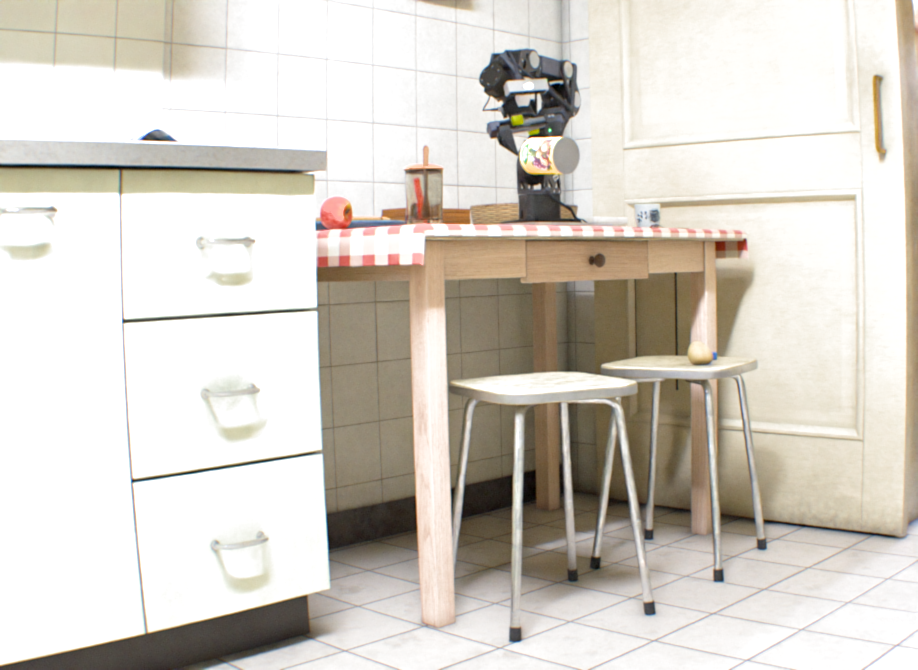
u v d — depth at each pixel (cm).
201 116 245.4
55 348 162.3
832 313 281.3
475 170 313.0
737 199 296.4
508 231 218.6
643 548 220.8
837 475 282.2
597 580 247.4
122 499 171.8
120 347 171.3
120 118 228.5
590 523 303.0
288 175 195.8
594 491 341.8
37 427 160.0
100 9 222.5
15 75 208.3
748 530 289.3
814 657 191.6
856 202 274.1
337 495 279.1
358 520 283.5
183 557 180.7
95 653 175.0
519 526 208.0
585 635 209.6
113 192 169.3
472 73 310.8
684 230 264.1
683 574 250.1
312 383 201.4
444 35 302.1
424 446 213.7
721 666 189.9
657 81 311.2
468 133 310.5
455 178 307.3
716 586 239.5
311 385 201.2
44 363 160.9
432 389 212.5
